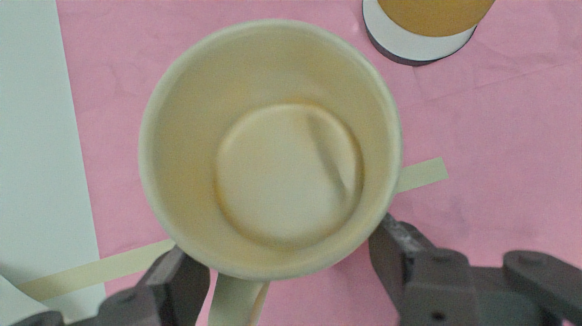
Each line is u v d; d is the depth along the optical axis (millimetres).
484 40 203
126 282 193
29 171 206
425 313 55
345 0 211
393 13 165
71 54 215
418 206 191
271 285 189
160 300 87
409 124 198
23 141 209
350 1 211
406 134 197
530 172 191
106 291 193
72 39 217
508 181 190
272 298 188
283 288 188
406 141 197
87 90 211
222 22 213
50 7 221
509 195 189
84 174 204
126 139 205
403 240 94
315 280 188
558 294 63
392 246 95
